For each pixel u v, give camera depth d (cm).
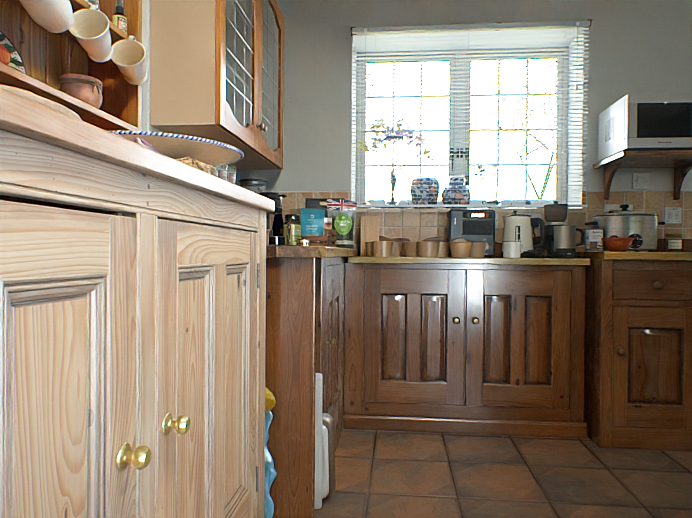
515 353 240.5
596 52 279.0
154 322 82.8
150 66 188.8
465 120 310.6
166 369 87.4
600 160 274.2
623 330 223.5
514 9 282.8
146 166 75.6
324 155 293.0
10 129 50.9
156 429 83.8
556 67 306.8
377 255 248.3
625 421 223.8
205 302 108.0
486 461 209.5
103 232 68.4
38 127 52.9
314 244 258.5
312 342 161.2
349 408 247.7
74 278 62.7
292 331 162.0
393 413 245.9
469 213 266.7
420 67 314.0
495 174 291.4
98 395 68.7
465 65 308.9
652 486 188.2
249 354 136.2
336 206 279.0
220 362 114.2
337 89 292.0
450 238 267.9
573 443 230.3
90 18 126.9
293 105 294.3
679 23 275.1
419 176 295.3
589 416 237.0
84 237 64.3
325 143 292.9
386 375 246.5
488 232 265.9
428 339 244.2
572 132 296.1
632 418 223.5
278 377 162.5
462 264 242.3
